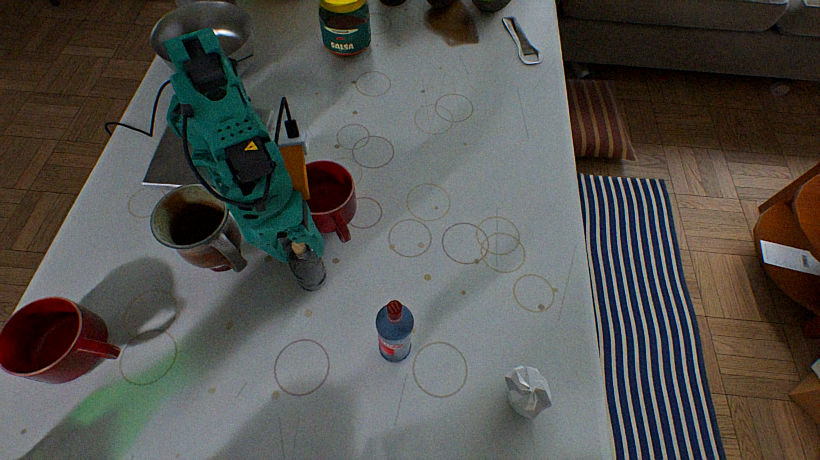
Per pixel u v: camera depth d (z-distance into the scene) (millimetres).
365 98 753
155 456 480
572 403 515
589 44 1670
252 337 547
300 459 481
